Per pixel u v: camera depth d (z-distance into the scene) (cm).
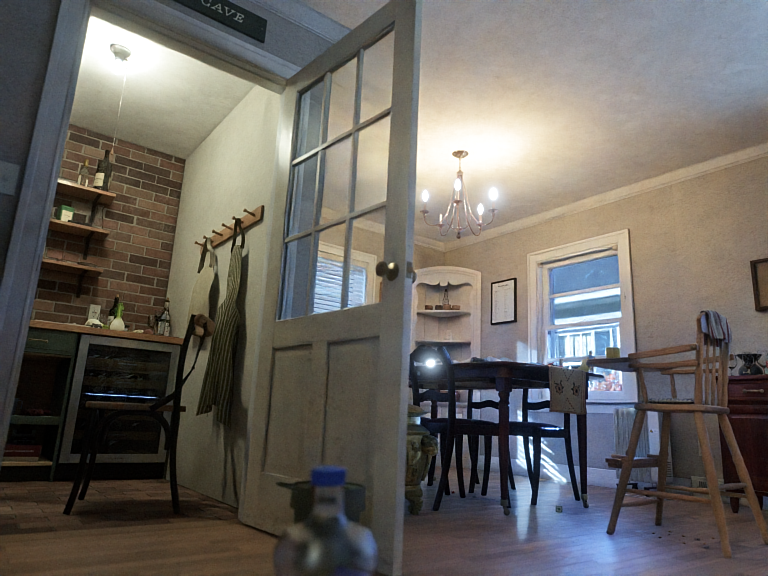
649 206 448.8
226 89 351.2
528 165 433.8
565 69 314.9
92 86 355.3
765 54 294.4
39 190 196.6
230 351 283.7
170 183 442.0
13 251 188.4
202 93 357.0
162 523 217.3
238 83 344.1
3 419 179.9
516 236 558.0
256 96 340.8
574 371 304.9
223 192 359.4
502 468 279.2
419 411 265.5
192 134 411.2
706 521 289.2
